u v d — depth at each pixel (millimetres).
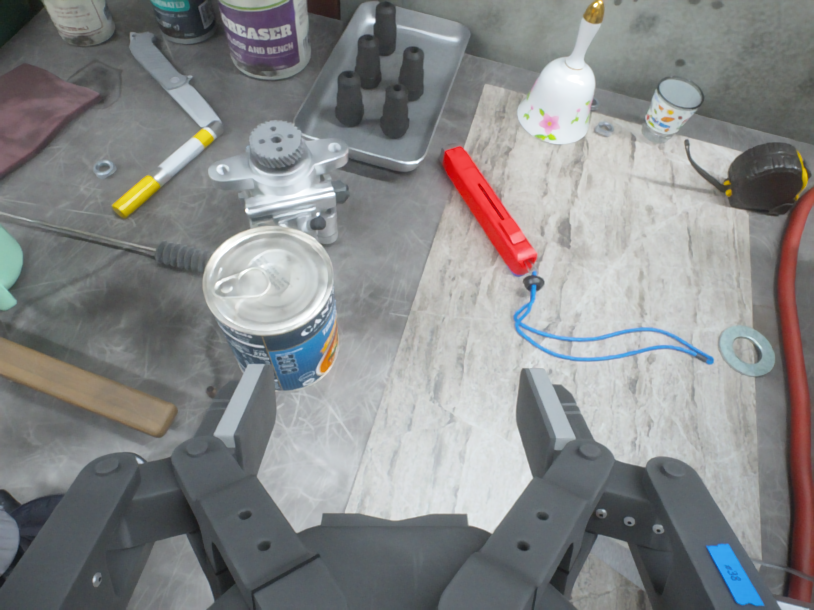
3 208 513
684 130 655
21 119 555
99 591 107
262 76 622
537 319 506
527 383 167
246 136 585
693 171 619
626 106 666
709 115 676
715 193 606
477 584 92
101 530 109
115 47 632
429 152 599
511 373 478
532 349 491
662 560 130
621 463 139
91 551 105
